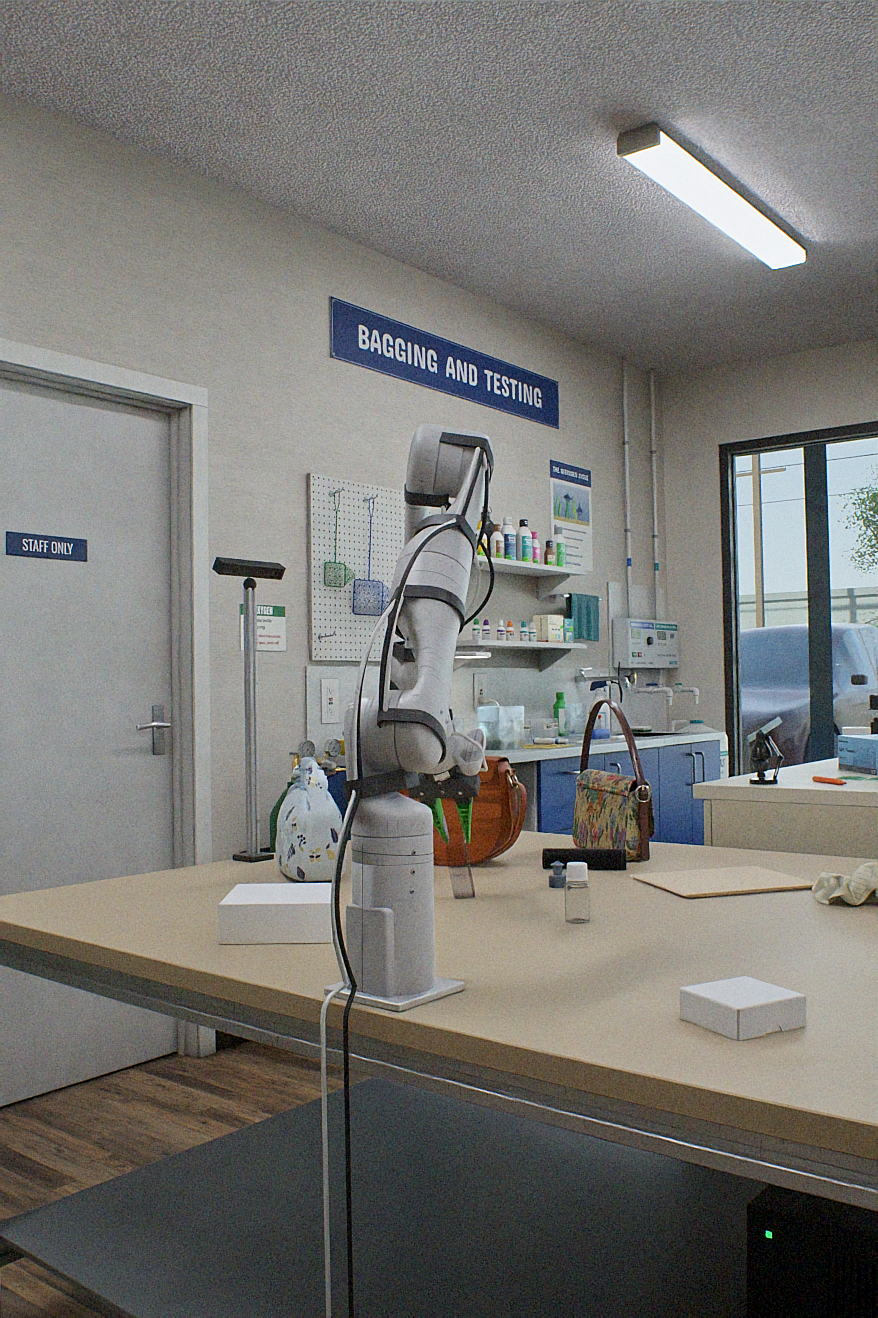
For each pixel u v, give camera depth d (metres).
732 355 5.537
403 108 3.101
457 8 2.627
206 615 3.457
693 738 4.766
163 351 3.364
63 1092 3.091
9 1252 1.803
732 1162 0.931
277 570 2.307
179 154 3.344
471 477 1.408
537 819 3.884
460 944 1.486
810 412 5.444
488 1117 2.287
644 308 4.827
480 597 4.606
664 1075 0.969
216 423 3.522
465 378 4.555
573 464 5.211
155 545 3.421
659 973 1.316
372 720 1.220
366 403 4.084
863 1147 0.851
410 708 1.215
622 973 1.320
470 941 1.503
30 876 3.055
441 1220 1.836
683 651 5.860
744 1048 1.035
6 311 2.952
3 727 3.005
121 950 1.473
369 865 1.218
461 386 4.532
